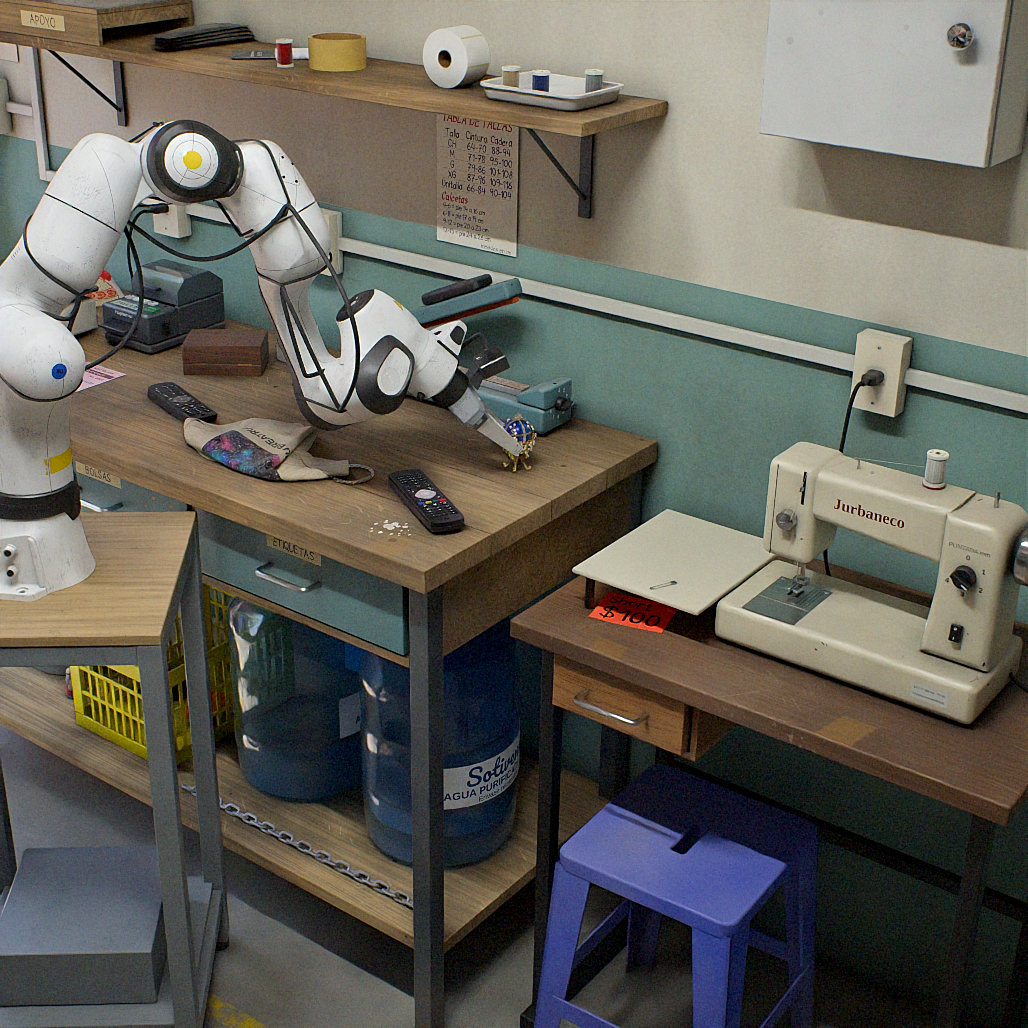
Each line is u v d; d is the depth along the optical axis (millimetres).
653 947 2650
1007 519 1936
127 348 2893
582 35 2372
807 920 2381
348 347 2185
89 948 2335
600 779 2809
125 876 2490
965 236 2116
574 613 2250
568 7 2370
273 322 2217
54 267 2006
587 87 2275
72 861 2521
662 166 2365
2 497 2089
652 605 2274
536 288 2570
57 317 2055
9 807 3066
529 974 2664
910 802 2482
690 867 2236
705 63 2263
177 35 2638
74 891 2453
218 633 3195
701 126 2302
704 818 2343
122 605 2105
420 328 2246
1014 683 2095
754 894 2184
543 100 2233
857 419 2310
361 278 2820
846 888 2618
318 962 2681
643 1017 2575
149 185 2056
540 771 2357
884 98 1982
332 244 2794
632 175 2402
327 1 2651
